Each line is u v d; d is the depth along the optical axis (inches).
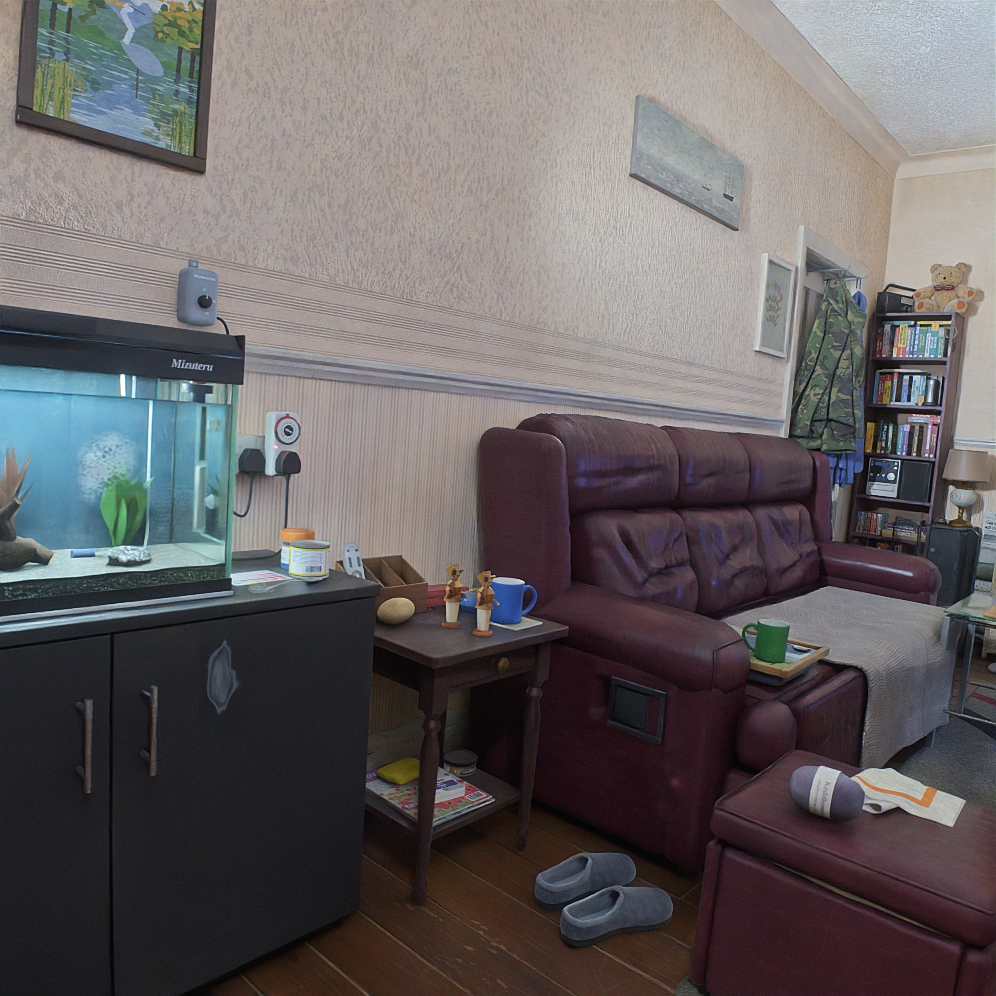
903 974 45.17
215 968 51.41
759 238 134.15
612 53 98.02
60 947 43.48
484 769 86.88
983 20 118.29
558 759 79.52
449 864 71.70
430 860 72.12
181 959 49.43
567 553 80.62
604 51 96.78
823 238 153.58
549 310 94.85
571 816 82.52
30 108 51.08
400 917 63.29
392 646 63.95
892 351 182.05
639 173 103.99
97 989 45.37
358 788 59.10
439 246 80.64
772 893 50.69
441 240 80.74
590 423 89.93
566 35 91.16
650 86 104.99
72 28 52.55
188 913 49.47
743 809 52.85
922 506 181.07
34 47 50.68
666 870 73.23
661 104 107.43
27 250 52.76
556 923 64.15
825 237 155.99
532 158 89.39
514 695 83.41
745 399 137.13
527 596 81.34
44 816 42.15
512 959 59.16
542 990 55.97
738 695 71.67
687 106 112.42
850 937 47.31
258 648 51.22
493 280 87.10
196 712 48.41
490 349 88.08
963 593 159.69
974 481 165.59
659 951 61.21
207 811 49.73
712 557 104.25
